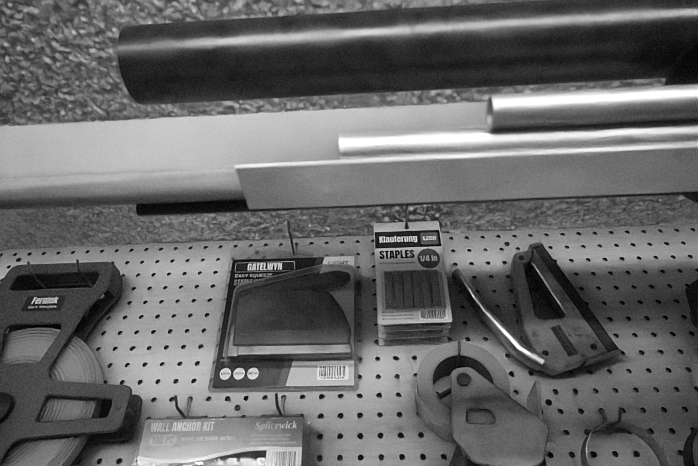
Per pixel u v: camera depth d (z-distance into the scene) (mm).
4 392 611
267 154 303
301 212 752
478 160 275
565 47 343
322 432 611
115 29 510
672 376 626
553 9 343
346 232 790
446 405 560
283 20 356
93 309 726
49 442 586
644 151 270
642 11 338
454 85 370
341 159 280
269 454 561
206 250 798
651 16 337
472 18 344
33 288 774
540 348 625
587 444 558
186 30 357
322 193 298
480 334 678
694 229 765
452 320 627
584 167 280
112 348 701
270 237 804
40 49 529
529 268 718
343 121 296
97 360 661
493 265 746
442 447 591
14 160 310
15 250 824
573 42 341
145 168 308
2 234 794
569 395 620
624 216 756
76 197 307
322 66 354
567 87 565
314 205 307
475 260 753
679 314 678
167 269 780
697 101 260
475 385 567
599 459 573
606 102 262
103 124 302
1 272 797
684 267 723
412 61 350
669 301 691
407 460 585
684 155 272
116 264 793
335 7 489
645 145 272
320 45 348
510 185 292
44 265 746
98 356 694
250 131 300
